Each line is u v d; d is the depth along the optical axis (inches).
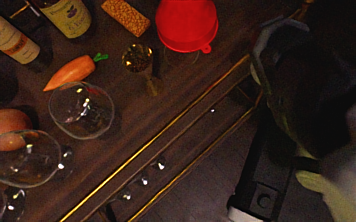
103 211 41.62
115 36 22.31
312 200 39.36
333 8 4.69
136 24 21.71
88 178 19.04
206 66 20.55
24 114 19.51
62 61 22.18
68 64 20.13
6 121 17.98
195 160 40.40
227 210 46.49
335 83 5.03
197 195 47.79
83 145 19.81
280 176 40.03
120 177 18.80
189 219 46.77
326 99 5.12
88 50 22.21
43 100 21.31
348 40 4.19
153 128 19.57
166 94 20.25
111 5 22.58
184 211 47.25
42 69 22.18
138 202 41.41
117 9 22.38
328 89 5.10
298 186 40.13
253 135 49.78
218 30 21.36
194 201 47.55
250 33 20.95
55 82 19.99
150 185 41.96
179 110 19.75
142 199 41.48
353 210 3.19
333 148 5.24
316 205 39.10
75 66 20.04
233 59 20.46
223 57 20.61
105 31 22.57
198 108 19.63
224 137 42.84
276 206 38.57
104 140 19.70
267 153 41.22
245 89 52.59
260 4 21.62
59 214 18.53
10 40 18.00
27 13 64.57
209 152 42.42
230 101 44.49
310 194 39.62
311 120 5.41
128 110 20.22
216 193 47.52
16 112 18.94
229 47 20.80
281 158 40.77
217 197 47.31
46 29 23.35
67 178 19.21
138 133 19.59
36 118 20.91
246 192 40.07
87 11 21.17
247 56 18.33
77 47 22.42
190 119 19.45
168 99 20.11
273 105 7.66
